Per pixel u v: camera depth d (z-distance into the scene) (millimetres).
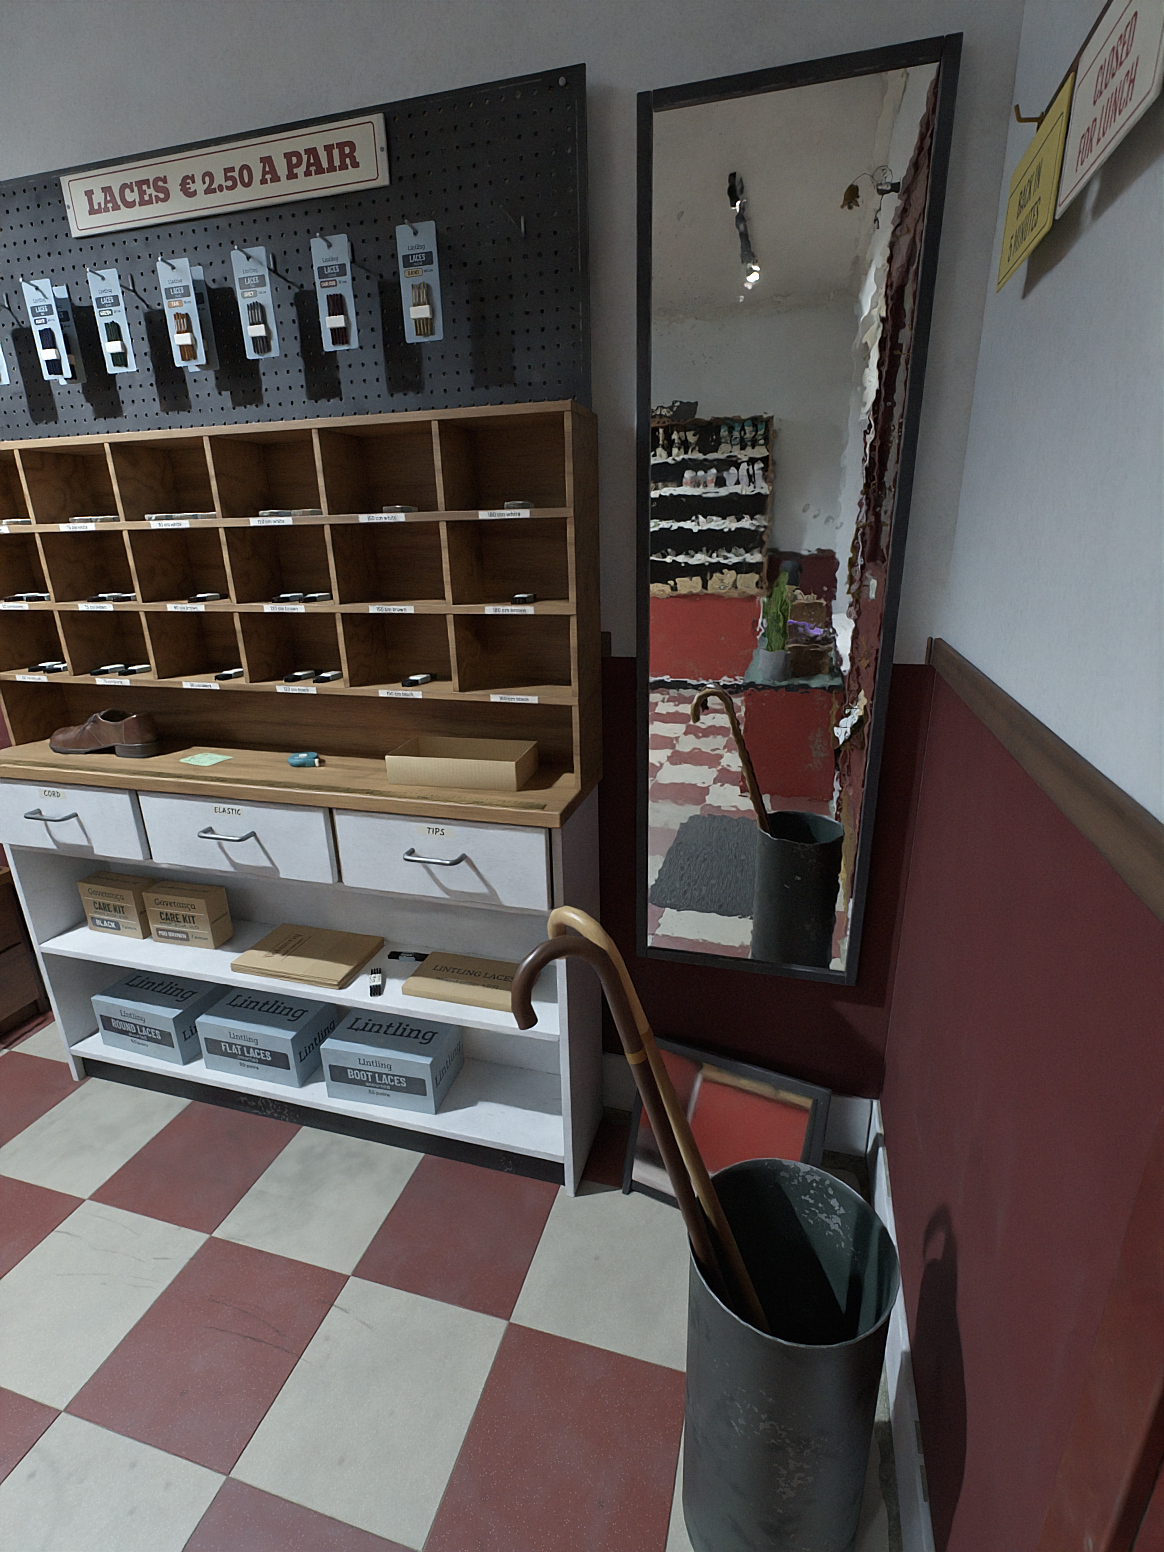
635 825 1414
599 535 1262
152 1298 1259
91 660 1512
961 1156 823
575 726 1208
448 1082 1569
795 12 976
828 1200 902
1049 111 668
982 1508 667
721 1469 826
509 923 1526
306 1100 1560
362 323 1224
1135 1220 408
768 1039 1481
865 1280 871
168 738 1621
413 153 1122
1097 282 602
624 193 1095
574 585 1135
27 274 1366
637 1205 1411
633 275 1125
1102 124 532
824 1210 910
